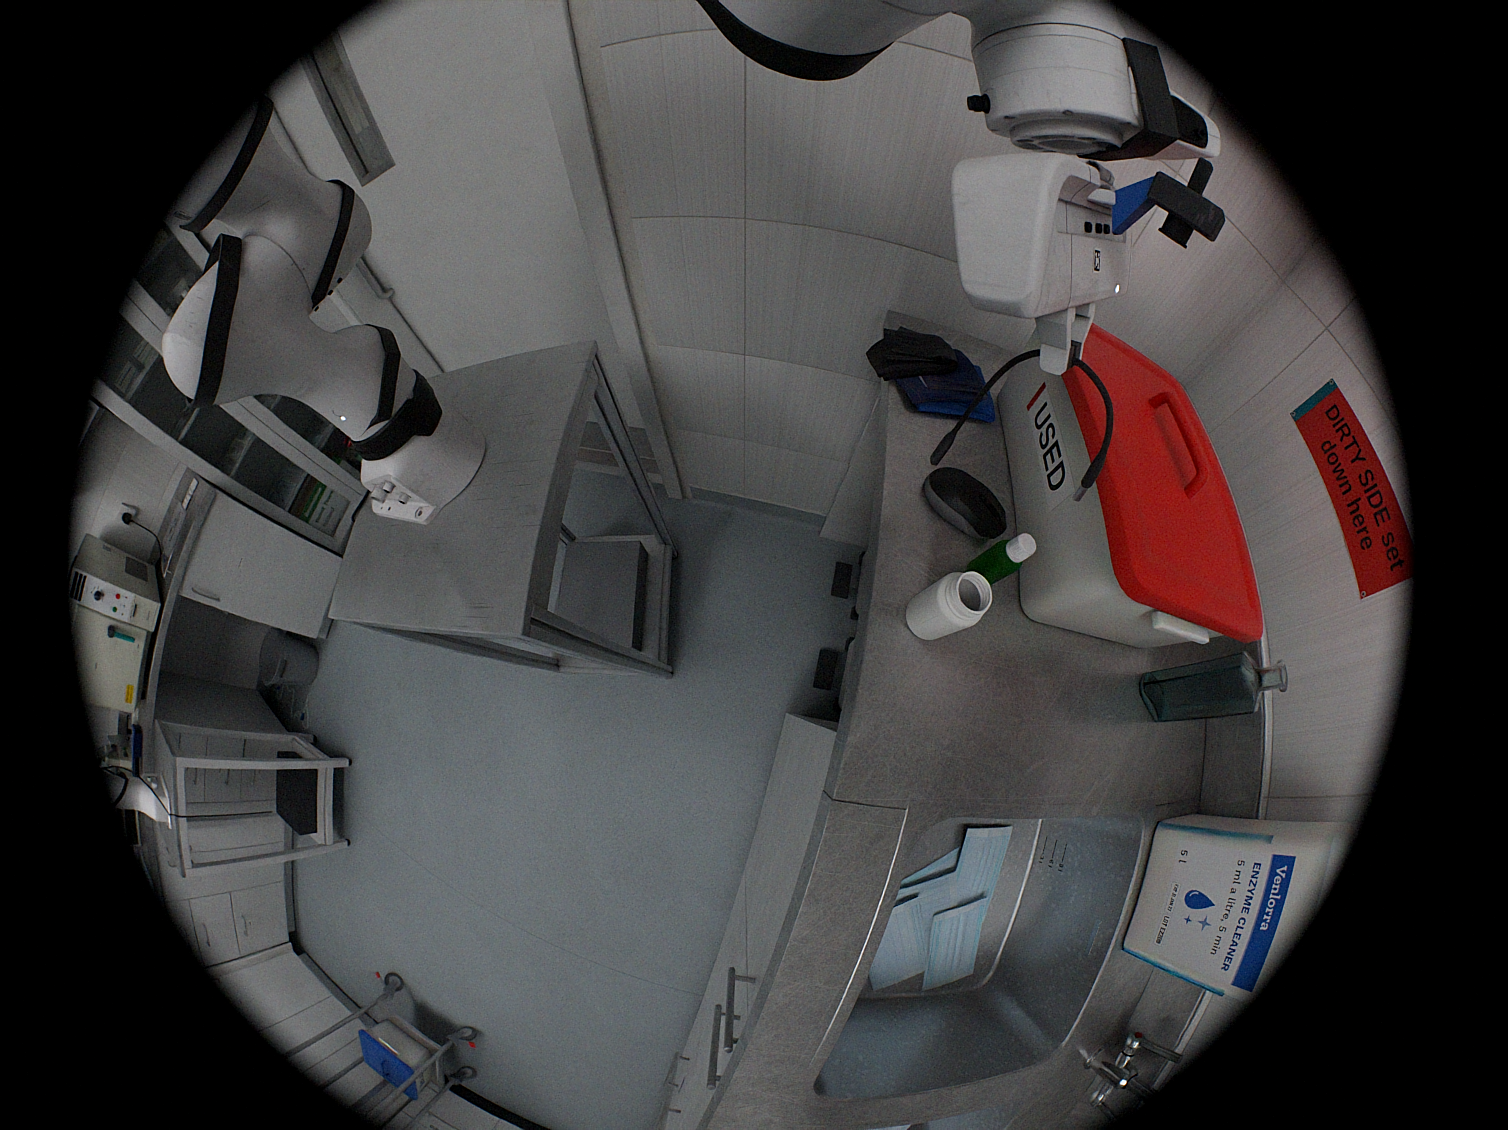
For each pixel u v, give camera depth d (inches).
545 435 16.86
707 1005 22.86
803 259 19.18
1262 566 8.32
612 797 40.55
